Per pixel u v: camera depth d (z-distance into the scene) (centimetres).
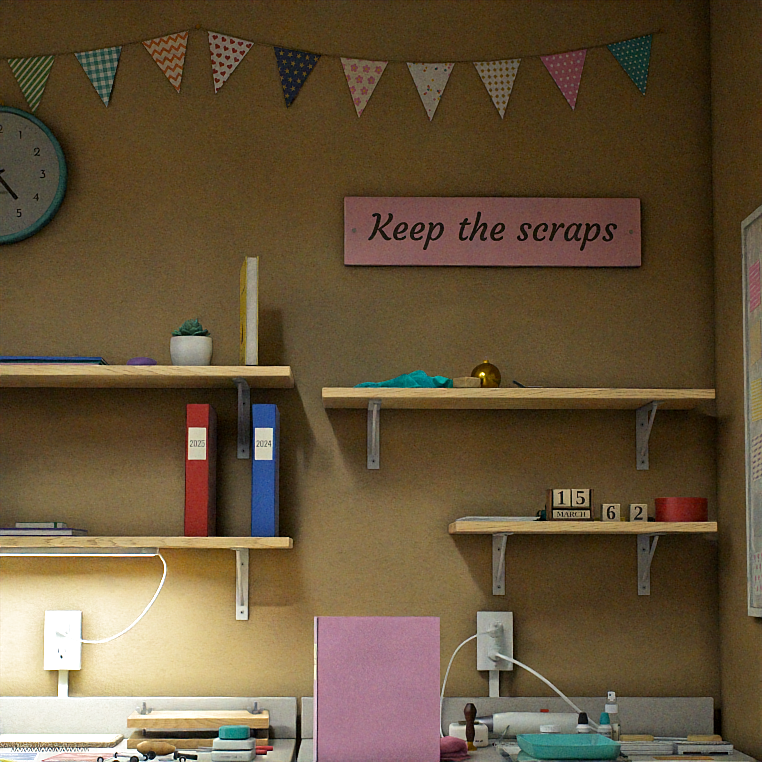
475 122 385.8
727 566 368.8
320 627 318.0
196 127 384.5
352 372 380.3
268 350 380.4
